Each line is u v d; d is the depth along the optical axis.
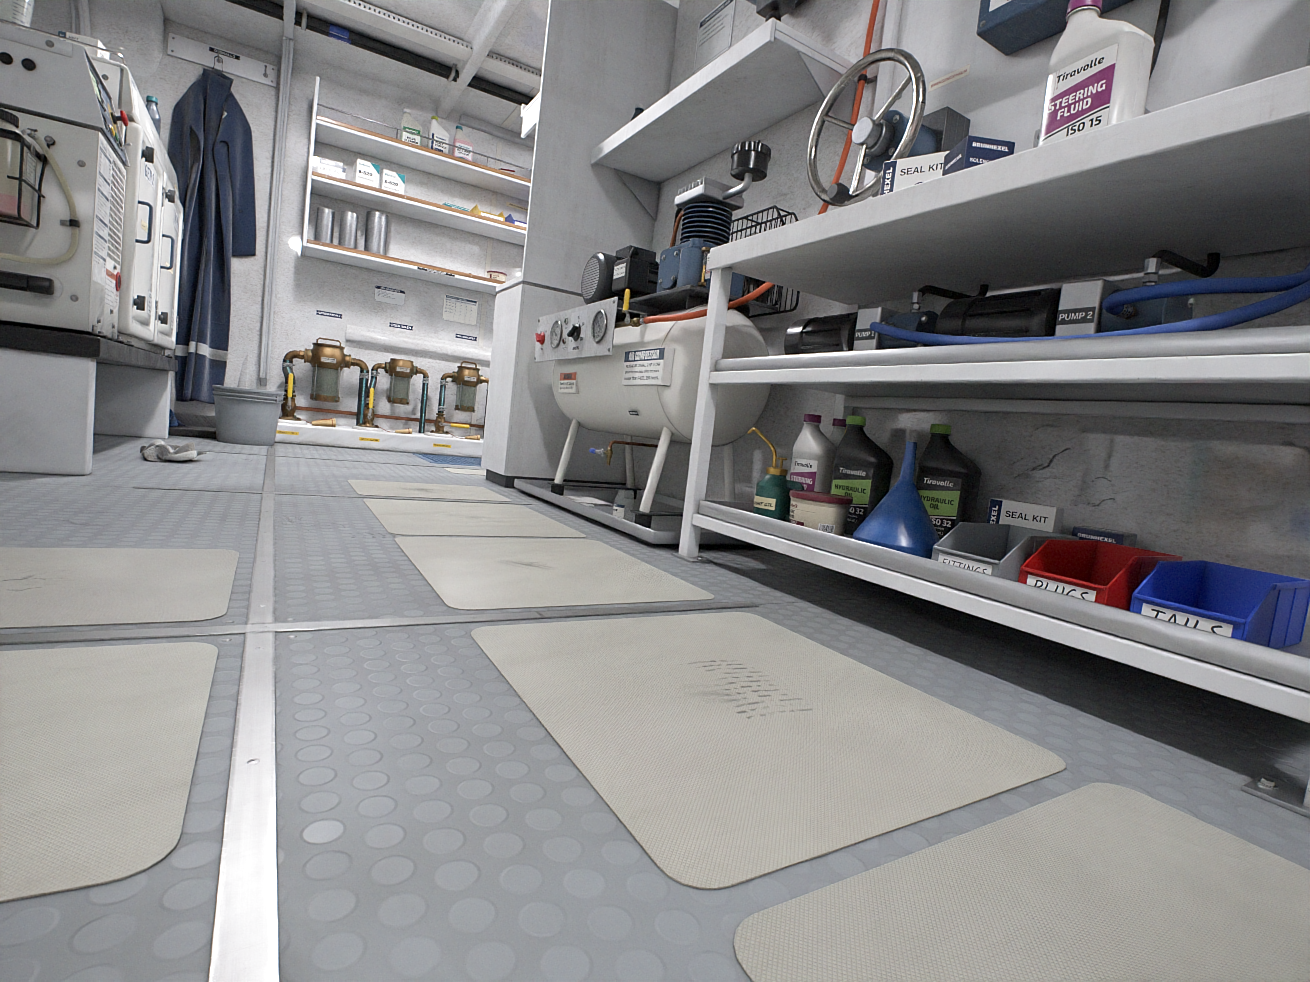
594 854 0.392
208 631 0.665
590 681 0.655
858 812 0.468
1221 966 0.346
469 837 0.394
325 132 3.217
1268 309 0.656
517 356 2.291
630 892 0.363
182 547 0.992
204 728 0.481
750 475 1.898
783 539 1.135
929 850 0.430
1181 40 0.998
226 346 3.245
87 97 1.463
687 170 2.283
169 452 1.965
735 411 1.590
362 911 0.326
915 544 1.020
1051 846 0.449
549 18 2.187
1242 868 0.443
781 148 1.853
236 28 2.989
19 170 1.320
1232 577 0.781
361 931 0.313
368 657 0.654
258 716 0.505
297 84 3.266
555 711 0.578
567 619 0.859
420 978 0.291
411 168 3.593
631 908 0.350
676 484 2.238
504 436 2.340
